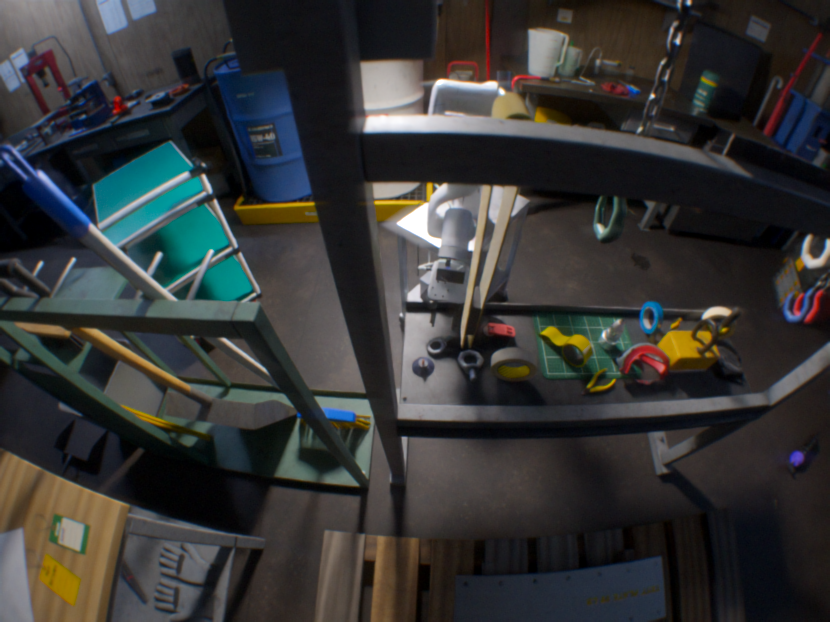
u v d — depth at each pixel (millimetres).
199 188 1200
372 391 633
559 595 837
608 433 757
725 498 1085
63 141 1657
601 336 893
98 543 440
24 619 310
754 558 891
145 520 569
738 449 1204
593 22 1592
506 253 2011
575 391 830
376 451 1362
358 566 986
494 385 854
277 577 1060
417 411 771
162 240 1485
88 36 1583
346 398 1498
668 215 2023
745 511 1027
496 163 271
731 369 802
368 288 402
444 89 725
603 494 1190
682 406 726
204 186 1166
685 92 1709
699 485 1145
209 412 1044
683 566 864
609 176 265
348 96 228
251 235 2209
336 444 767
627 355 809
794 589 738
